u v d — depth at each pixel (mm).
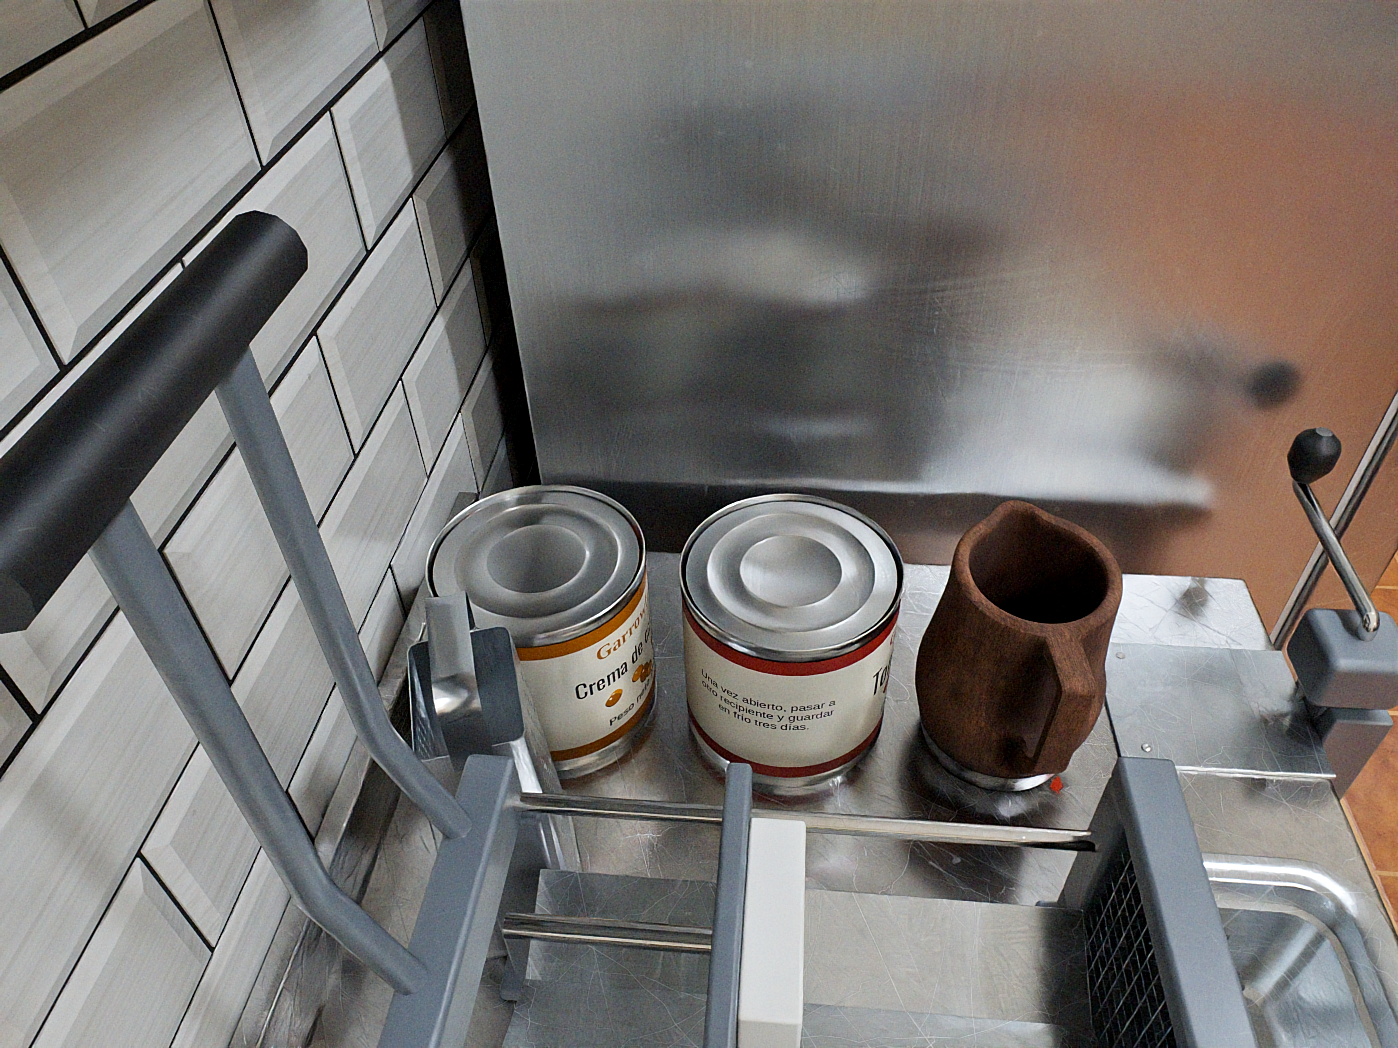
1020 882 686
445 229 858
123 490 236
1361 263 745
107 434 233
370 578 734
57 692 428
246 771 310
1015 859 698
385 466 753
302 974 612
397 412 772
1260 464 872
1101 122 696
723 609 679
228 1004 566
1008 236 757
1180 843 414
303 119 612
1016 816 723
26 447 223
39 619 410
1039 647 629
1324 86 667
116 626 461
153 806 490
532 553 725
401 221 770
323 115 642
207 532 525
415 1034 396
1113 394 840
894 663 830
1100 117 694
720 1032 379
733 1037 379
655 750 774
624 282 814
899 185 739
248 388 301
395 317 760
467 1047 617
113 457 233
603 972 487
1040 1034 458
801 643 655
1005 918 486
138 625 264
